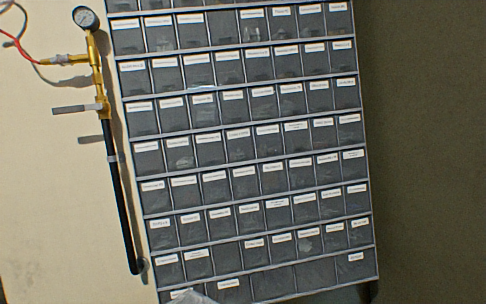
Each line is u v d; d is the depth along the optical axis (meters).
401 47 0.447
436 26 0.376
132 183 0.635
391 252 0.561
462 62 0.347
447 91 0.375
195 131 0.480
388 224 0.556
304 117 0.506
